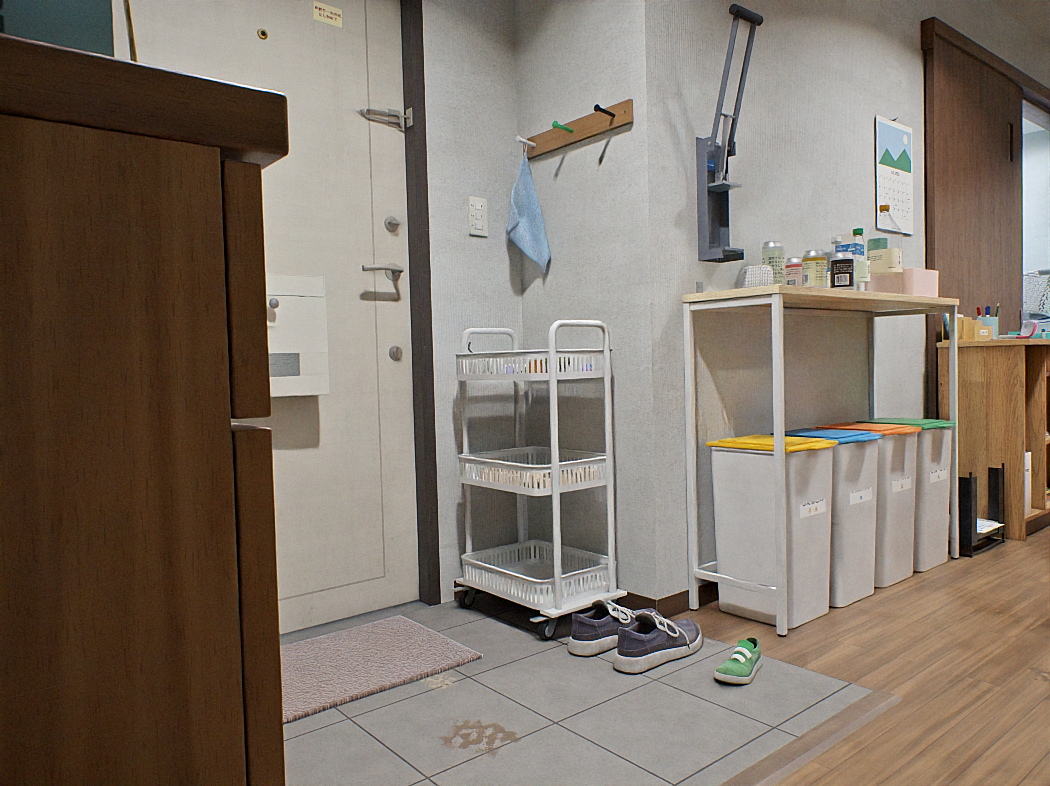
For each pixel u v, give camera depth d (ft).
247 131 1.143
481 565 7.007
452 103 7.517
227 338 1.142
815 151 8.429
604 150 7.068
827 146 8.590
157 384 1.080
